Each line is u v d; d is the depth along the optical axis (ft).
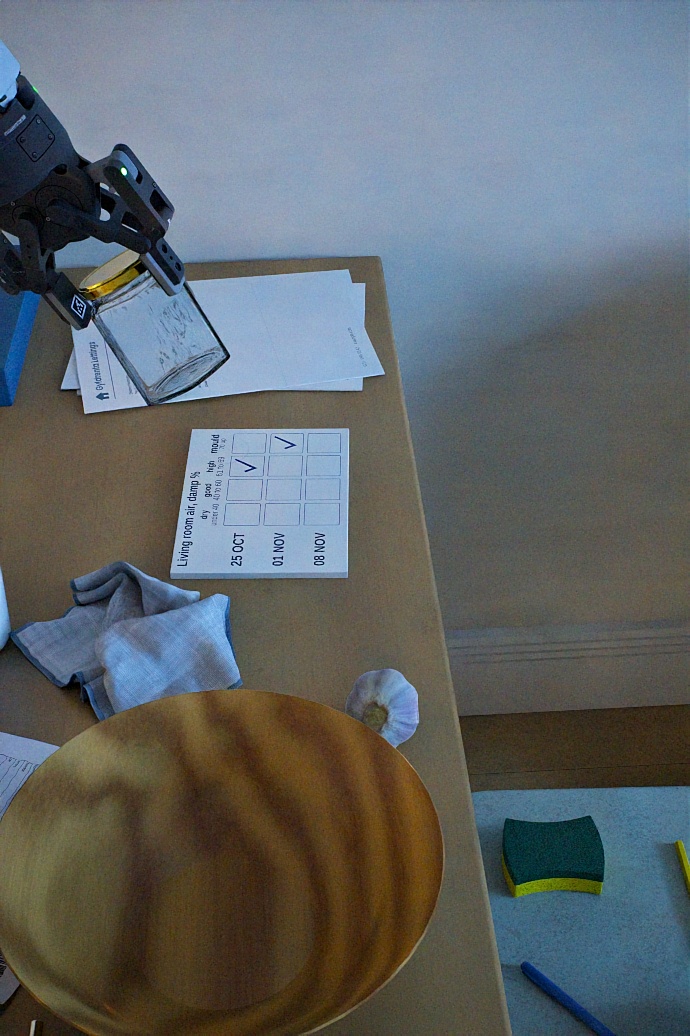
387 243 5.581
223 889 3.279
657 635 6.826
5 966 3.154
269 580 4.118
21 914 3.001
